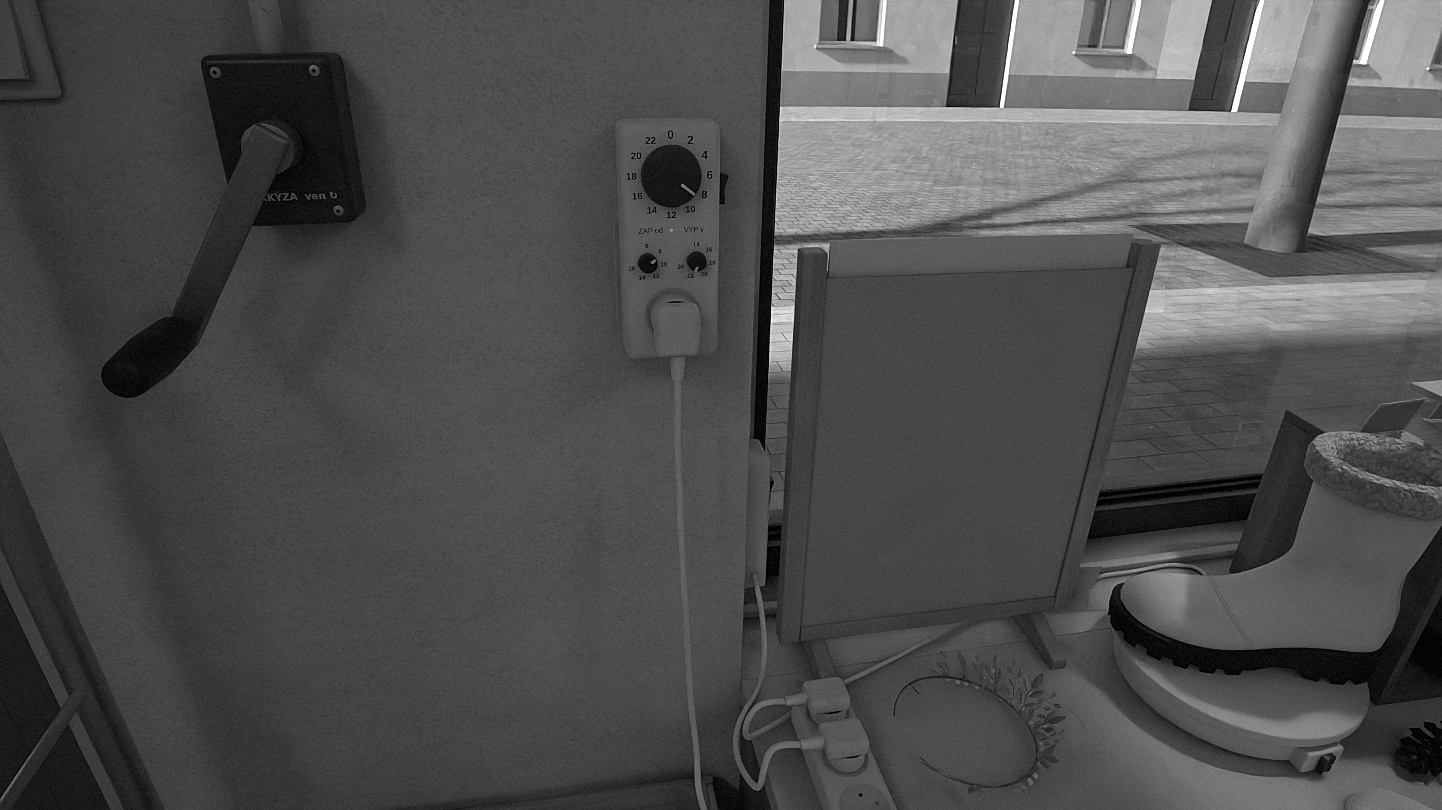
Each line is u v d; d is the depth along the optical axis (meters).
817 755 0.719
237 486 0.650
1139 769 0.747
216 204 0.557
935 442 0.784
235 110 0.498
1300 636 0.774
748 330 0.678
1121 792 0.724
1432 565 0.751
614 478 0.715
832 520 0.802
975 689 0.841
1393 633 0.795
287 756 0.780
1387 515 0.693
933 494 0.811
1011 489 0.827
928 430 0.776
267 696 0.745
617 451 0.704
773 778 0.737
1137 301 0.752
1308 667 0.781
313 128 0.512
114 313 0.574
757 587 0.814
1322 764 0.728
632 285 0.598
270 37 0.496
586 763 0.861
